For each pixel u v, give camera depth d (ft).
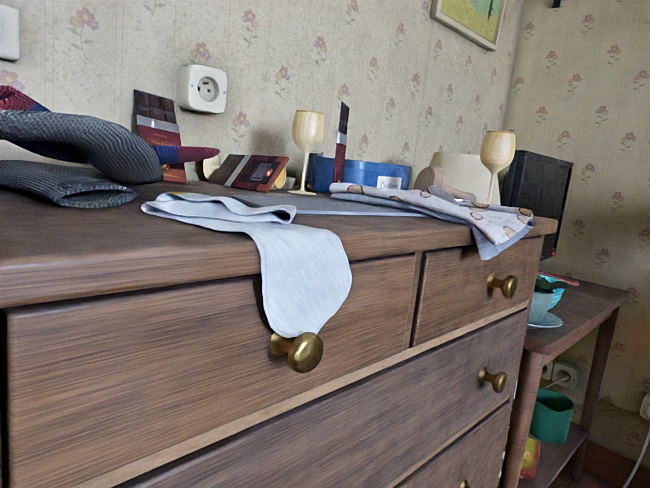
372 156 3.577
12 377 0.715
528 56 4.913
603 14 4.396
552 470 3.794
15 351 0.710
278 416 1.212
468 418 2.138
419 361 1.677
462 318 1.874
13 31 1.746
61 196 1.112
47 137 1.147
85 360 0.791
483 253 1.669
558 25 4.686
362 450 1.510
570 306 3.512
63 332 0.756
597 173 4.496
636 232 4.288
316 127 2.276
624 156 4.328
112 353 0.824
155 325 0.875
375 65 3.394
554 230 2.394
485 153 2.329
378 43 3.371
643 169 4.226
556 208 4.327
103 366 0.816
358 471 1.518
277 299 1.056
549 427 4.164
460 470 2.195
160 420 0.924
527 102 4.943
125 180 1.818
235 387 1.053
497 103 4.940
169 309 0.890
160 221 1.086
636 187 4.271
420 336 1.645
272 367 1.128
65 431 0.790
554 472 3.771
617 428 4.476
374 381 1.482
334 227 1.284
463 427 2.115
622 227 4.366
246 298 1.025
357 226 1.354
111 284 0.759
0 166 1.470
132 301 0.832
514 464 2.858
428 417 1.824
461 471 2.207
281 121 2.860
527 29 4.907
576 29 4.569
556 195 4.239
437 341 1.787
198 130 2.463
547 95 4.793
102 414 0.833
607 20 4.375
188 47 2.333
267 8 2.626
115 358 0.830
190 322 0.930
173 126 2.253
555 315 3.005
